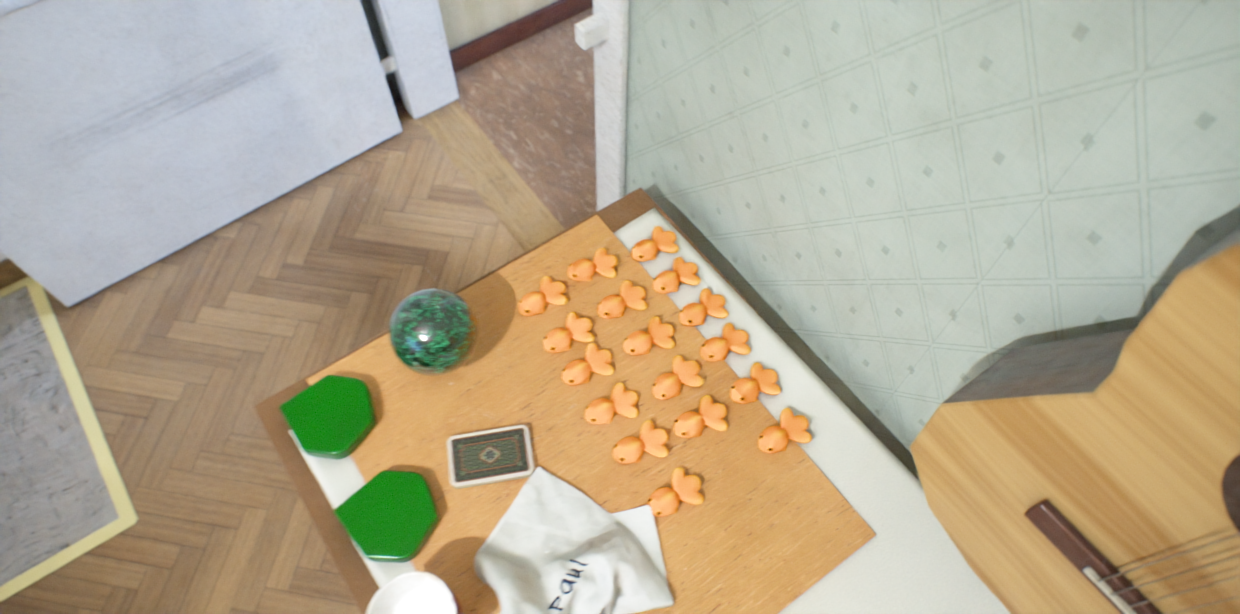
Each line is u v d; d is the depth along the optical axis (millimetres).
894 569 822
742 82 822
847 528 841
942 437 624
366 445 892
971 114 595
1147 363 425
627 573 783
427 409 913
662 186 1116
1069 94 519
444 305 856
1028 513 568
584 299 985
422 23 1984
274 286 1940
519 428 889
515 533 832
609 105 1095
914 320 787
